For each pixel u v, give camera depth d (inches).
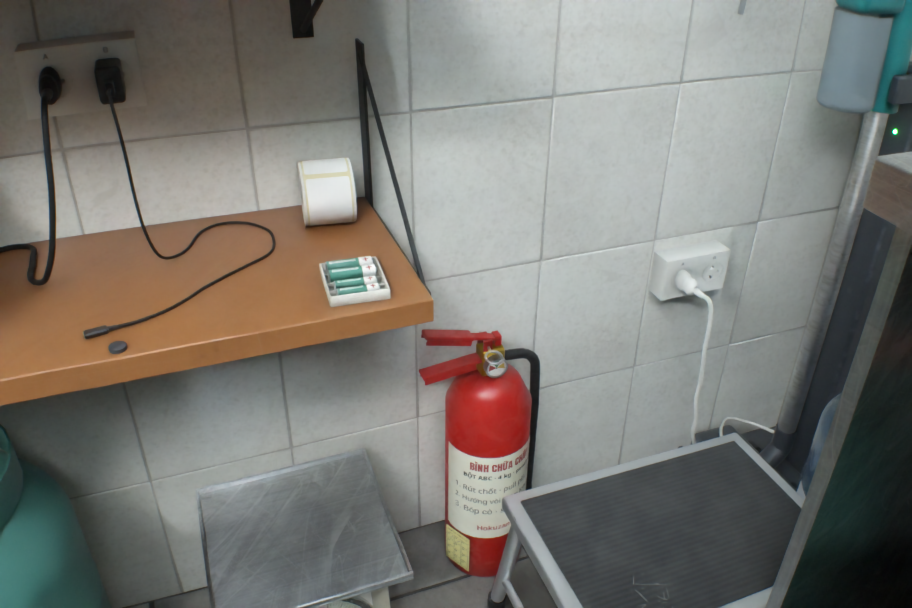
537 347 49.43
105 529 44.26
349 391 45.68
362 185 39.39
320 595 38.01
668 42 41.76
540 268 46.39
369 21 35.50
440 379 42.98
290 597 37.88
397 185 33.53
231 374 42.17
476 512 47.07
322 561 39.78
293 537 41.11
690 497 42.21
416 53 37.02
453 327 46.13
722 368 57.23
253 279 32.10
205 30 33.19
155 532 45.67
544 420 53.07
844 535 29.54
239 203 37.54
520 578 50.32
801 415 56.18
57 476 41.38
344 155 38.25
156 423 42.00
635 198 46.26
